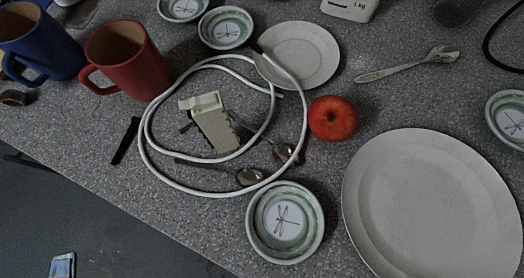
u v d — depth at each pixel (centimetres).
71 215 122.6
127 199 34.3
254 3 47.7
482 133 36.2
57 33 37.5
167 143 37.3
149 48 33.4
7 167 133.4
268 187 32.0
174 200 34.1
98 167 36.2
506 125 35.6
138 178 35.4
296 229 31.3
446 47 41.2
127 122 38.9
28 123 39.4
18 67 43.8
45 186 128.6
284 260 28.8
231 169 35.4
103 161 36.6
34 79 42.7
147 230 118.7
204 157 36.3
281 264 28.7
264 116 38.5
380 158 34.1
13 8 36.8
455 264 29.5
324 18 45.6
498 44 42.1
